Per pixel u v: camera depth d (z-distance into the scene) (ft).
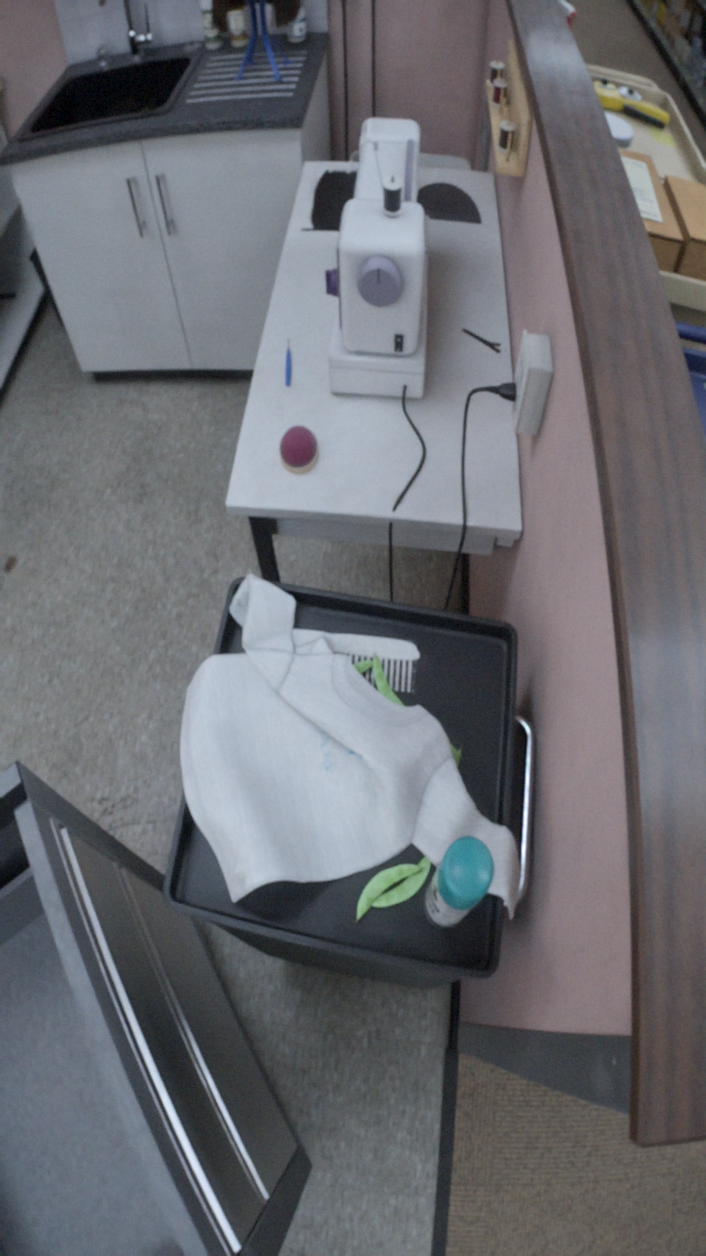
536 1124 4.209
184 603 6.053
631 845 1.428
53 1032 2.686
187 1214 1.720
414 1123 4.263
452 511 3.331
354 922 2.334
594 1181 3.992
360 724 2.481
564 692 2.321
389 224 2.927
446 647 2.797
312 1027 4.570
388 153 3.227
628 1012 1.410
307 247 4.289
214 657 2.677
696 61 10.040
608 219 2.356
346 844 2.449
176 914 3.974
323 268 4.180
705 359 3.436
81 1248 2.270
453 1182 4.071
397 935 2.331
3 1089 2.557
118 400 7.181
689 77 10.371
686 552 1.696
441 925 2.269
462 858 1.819
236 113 4.632
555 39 3.235
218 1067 3.047
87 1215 2.340
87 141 4.718
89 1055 2.650
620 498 1.772
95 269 5.897
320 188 4.587
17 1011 2.717
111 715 5.612
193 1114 2.309
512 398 2.927
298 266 4.199
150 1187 2.415
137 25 5.300
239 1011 4.618
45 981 2.783
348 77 5.783
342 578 6.113
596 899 1.760
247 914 2.372
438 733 2.529
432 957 2.294
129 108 5.663
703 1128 1.117
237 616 2.815
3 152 4.782
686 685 1.536
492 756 2.598
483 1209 3.975
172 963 3.259
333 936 2.335
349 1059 4.469
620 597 1.651
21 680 5.771
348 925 2.350
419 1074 4.409
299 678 2.654
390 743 2.446
